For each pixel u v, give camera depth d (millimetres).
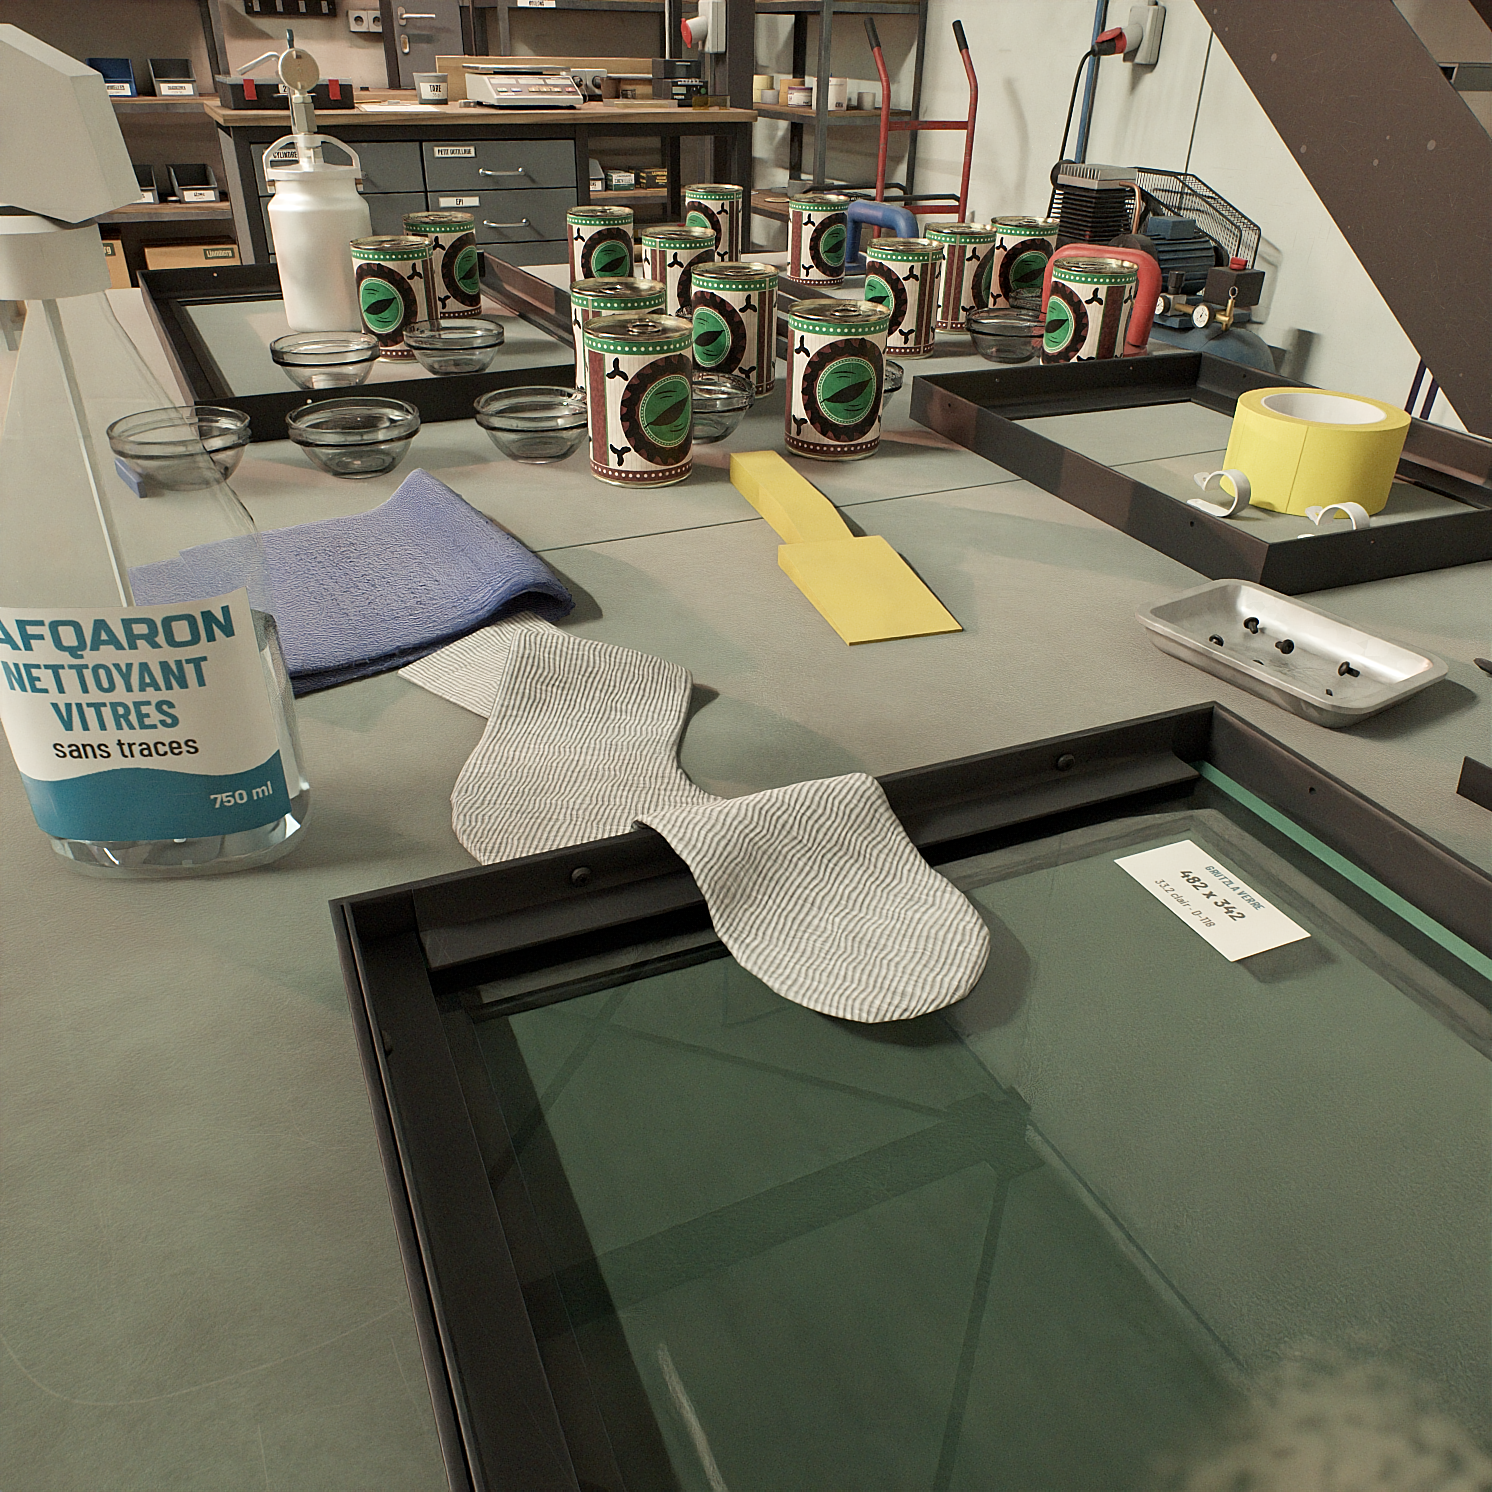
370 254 1076
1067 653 616
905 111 4717
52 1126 340
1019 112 4220
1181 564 725
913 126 3940
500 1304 275
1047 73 4056
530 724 533
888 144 4973
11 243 338
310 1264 304
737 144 3819
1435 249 2047
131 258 5103
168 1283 299
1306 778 459
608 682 547
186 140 4992
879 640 623
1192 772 483
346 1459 263
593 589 676
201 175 4976
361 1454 264
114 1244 308
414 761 514
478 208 3576
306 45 5018
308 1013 381
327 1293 297
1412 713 568
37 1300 294
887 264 1134
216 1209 317
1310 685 584
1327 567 687
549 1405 255
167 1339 286
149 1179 325
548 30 5382
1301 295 3337
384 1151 292
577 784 495
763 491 774
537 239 3691
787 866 410
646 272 1196
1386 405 826
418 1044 345
